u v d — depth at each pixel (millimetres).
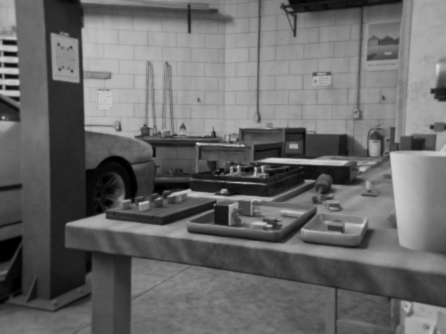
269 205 792
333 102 6336
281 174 921
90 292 2852
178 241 602
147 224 668
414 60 2013
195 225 612
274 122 6693
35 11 2630
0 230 3332
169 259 609
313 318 2531
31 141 2712
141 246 626
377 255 529
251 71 6784
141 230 632
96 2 6371
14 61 6481
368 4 5879
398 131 2055
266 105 6727
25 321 2505
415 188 543
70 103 2795
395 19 5968
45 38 2620
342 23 6227
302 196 938
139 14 6779
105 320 682
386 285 501
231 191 871
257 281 3081
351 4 5803
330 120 6368
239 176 867
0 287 2725
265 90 6719
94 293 688
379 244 577
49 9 2642
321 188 949
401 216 565
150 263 3449
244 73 6830
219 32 6906
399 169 556
